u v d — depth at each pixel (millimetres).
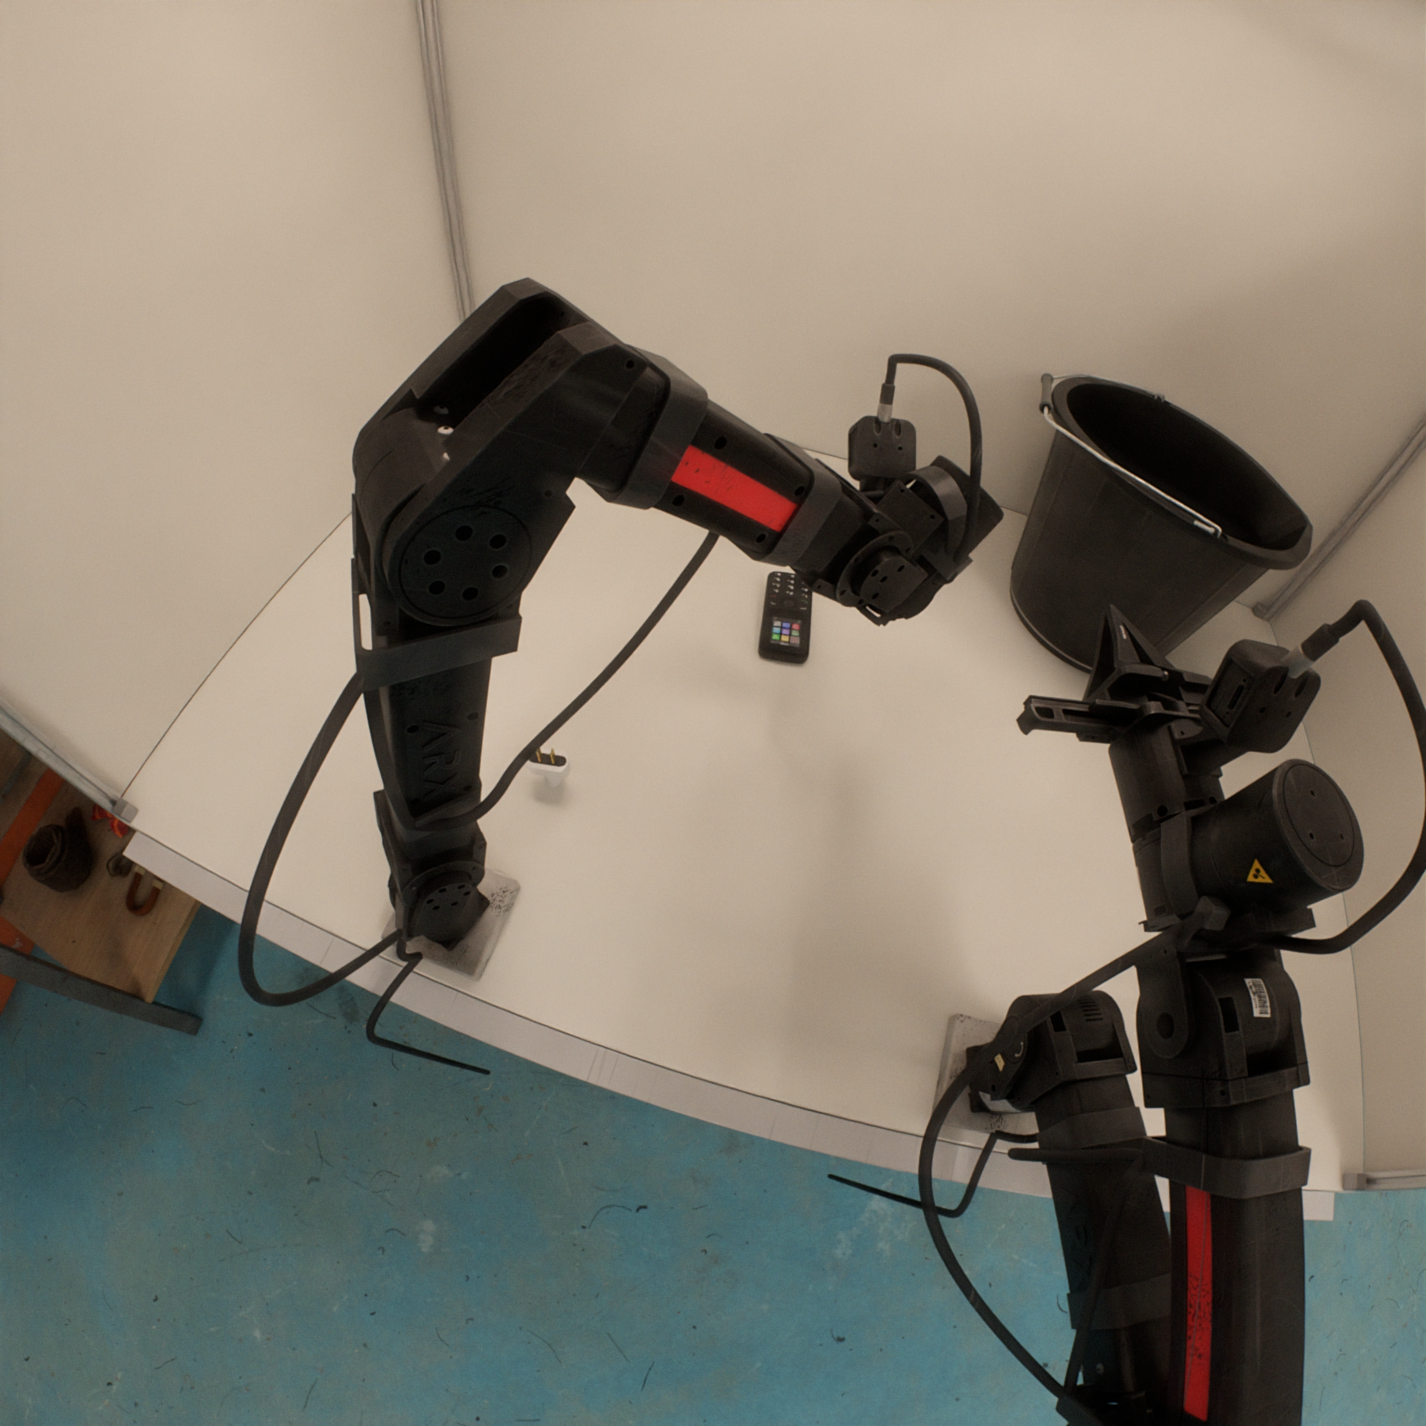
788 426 883
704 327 783
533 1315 913
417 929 414
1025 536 690
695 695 647
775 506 286
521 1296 930
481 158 619
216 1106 1036
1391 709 538
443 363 200
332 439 695
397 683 254
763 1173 1080
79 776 471
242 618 657
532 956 502
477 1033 469
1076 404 610
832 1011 493
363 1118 1072
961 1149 438
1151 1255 247
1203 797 266
